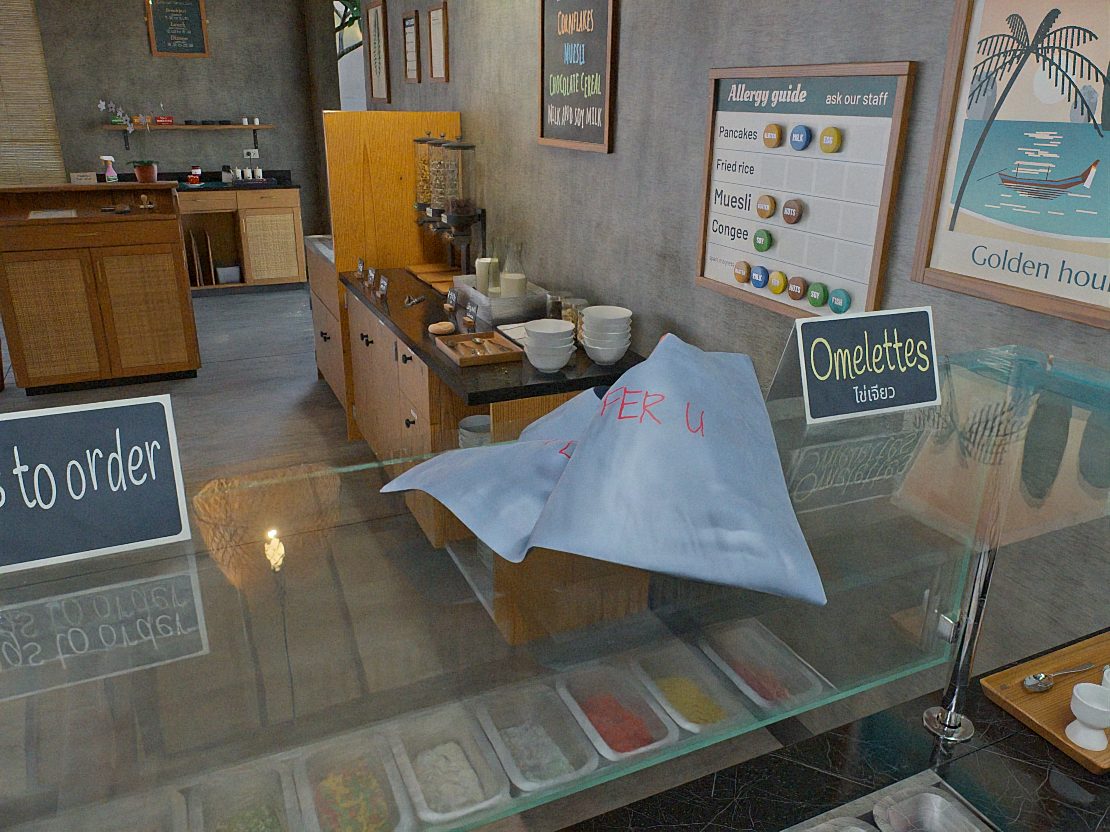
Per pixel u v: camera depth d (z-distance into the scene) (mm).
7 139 6447
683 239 2356
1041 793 939
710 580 430
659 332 2540
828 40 1763
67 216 4487
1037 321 1419
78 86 6577
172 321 4847
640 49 2426
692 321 2370
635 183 2551
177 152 7009
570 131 2881
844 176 1762
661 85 2353
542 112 3056
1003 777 960
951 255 1543
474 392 2300
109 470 473
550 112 3003
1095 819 906
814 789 940
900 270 1671
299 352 5582
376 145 3768
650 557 433
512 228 3500
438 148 3888
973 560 958
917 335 716
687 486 445
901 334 710
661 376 475
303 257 7205
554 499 448
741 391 555
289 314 6531
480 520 481
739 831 885
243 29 6925
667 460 453
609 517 439
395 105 4885
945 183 1534
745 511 440
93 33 6509
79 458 467
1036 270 1395
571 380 2417
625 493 445
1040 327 1416
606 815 902
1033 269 1400
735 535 433
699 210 2267
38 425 460
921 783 948
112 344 4748
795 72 1836
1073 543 1414
